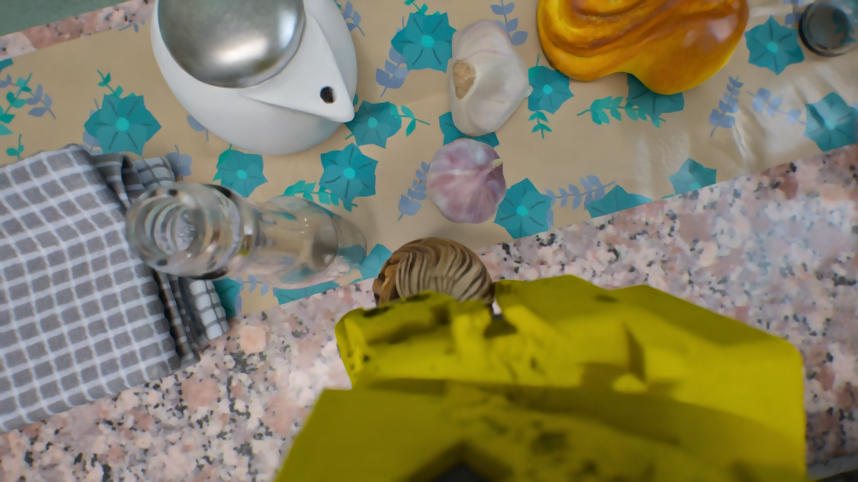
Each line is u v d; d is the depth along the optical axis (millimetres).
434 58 258
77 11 538
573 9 220
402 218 253
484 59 207
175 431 249
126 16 262
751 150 249
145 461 248
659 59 227
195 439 249
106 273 192
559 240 252
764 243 251
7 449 249
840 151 253
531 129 255
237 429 249
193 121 257
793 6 255
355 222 253
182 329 209
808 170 253
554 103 256
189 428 249
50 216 187
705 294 250
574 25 225
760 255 251
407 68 257
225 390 250
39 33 262
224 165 253
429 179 224
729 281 250
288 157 255
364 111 254
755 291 250
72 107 258
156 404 250
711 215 252
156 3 165
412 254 132
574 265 252
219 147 254
